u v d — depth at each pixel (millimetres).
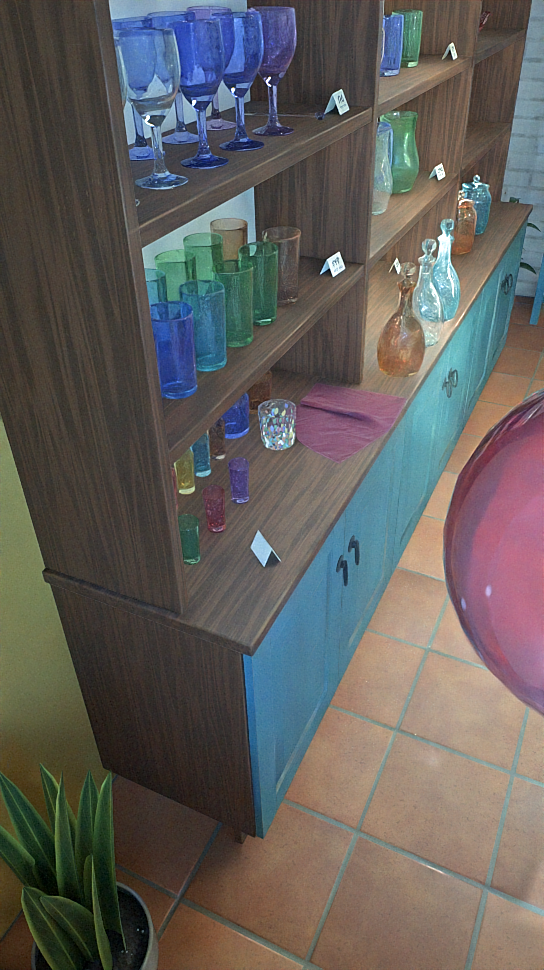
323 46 1471
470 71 2167
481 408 3202
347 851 1648
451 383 2210
